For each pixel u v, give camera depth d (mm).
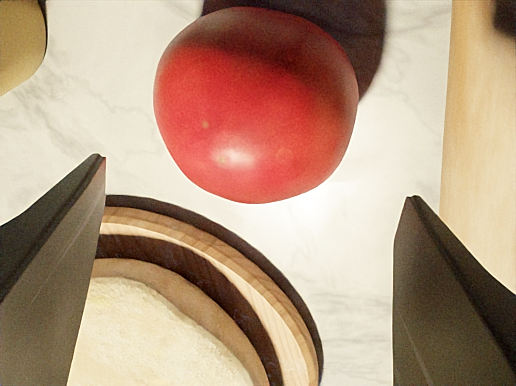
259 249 249
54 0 214
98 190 109
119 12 209
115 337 254
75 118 241
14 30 203
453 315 89
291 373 269
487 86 143
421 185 209
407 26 181
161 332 242
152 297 236
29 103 245
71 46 223
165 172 242
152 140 235
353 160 212
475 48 142
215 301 258
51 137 251
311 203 228
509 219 156
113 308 244
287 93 153
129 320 246
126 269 244
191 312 237
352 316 254
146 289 237
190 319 236
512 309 83
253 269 248
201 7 198
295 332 255
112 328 251
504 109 142
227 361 244
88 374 276
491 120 146
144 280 239
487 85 143
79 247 100
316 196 226
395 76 191
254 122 154
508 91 139
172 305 235
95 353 263
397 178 211
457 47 149
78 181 100
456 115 157
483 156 152
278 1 189
